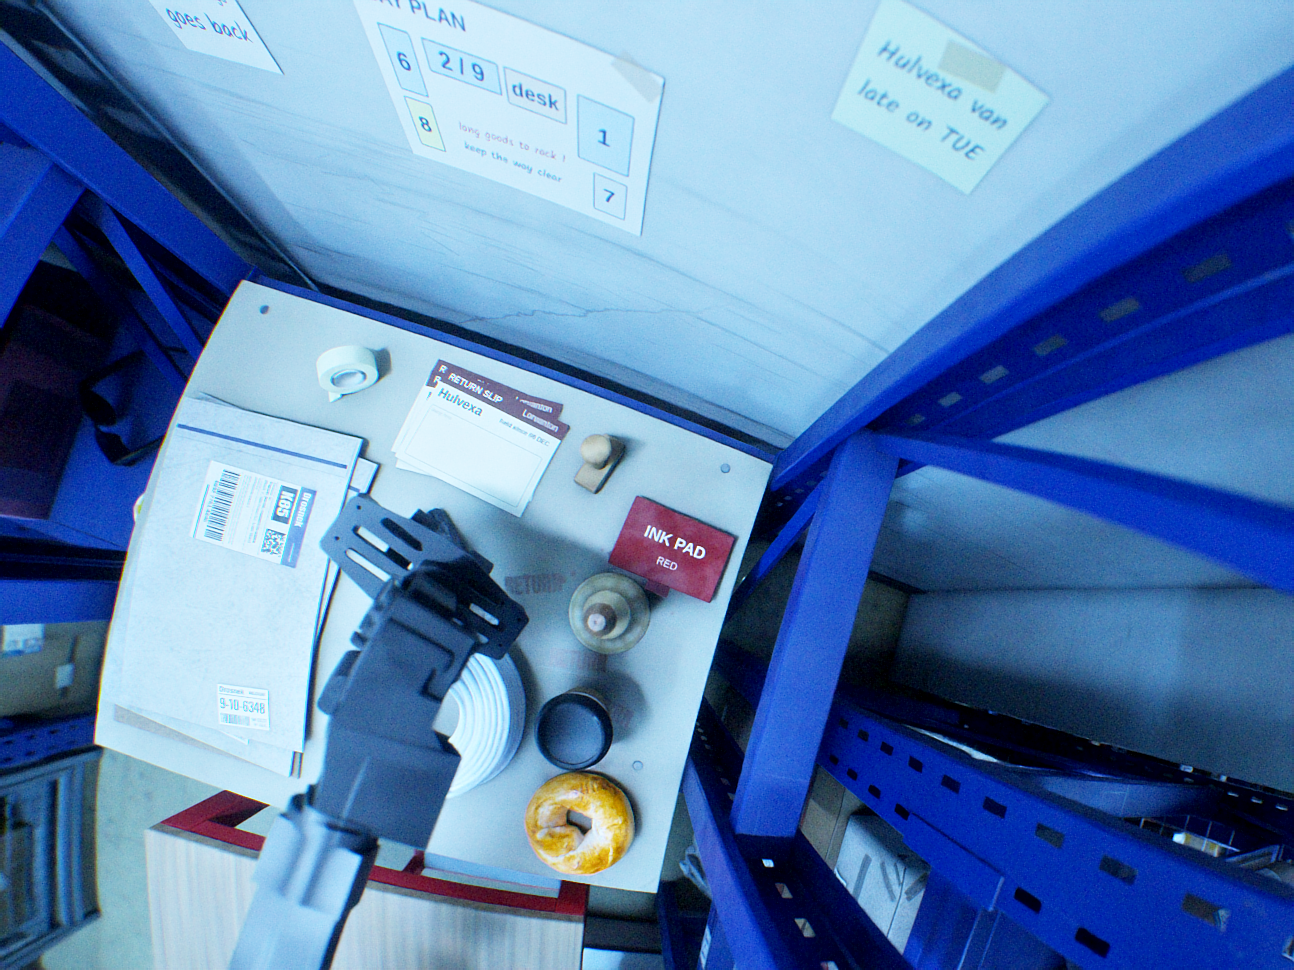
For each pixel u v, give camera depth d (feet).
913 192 0.735
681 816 4.162
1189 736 2.211
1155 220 0.376
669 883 4.080
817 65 0.505
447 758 0.581
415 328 1.093
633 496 1.449
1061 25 0.370
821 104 0.578
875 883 1.517
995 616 3.931
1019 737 4.211
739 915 0.782
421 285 1.202
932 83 0.505
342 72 0.407
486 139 0.636
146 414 0.892
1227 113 0.285
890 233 0.854
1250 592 2.109
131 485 0.885
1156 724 2.408
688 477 1.531
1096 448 1.458
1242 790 2.292
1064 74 0.438
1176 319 0.607
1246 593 2.129
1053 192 0.650
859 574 1.210
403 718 0.528
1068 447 1.514
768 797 1.111
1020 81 0.467
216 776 0.767
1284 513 0.317
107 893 1.379
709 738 2.439
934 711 4.779
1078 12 0.346
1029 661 3.446
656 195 0.826
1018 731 4.245
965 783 1.076
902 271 0.960
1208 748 2.096
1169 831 2.904
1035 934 0.766
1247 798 2.339
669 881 4.093
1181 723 2.275
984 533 2.671
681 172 0.758
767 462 1.720
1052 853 0.806
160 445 0.914
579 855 1.274
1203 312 0.562
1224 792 2.428
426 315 1.413
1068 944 0.701
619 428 1.412
